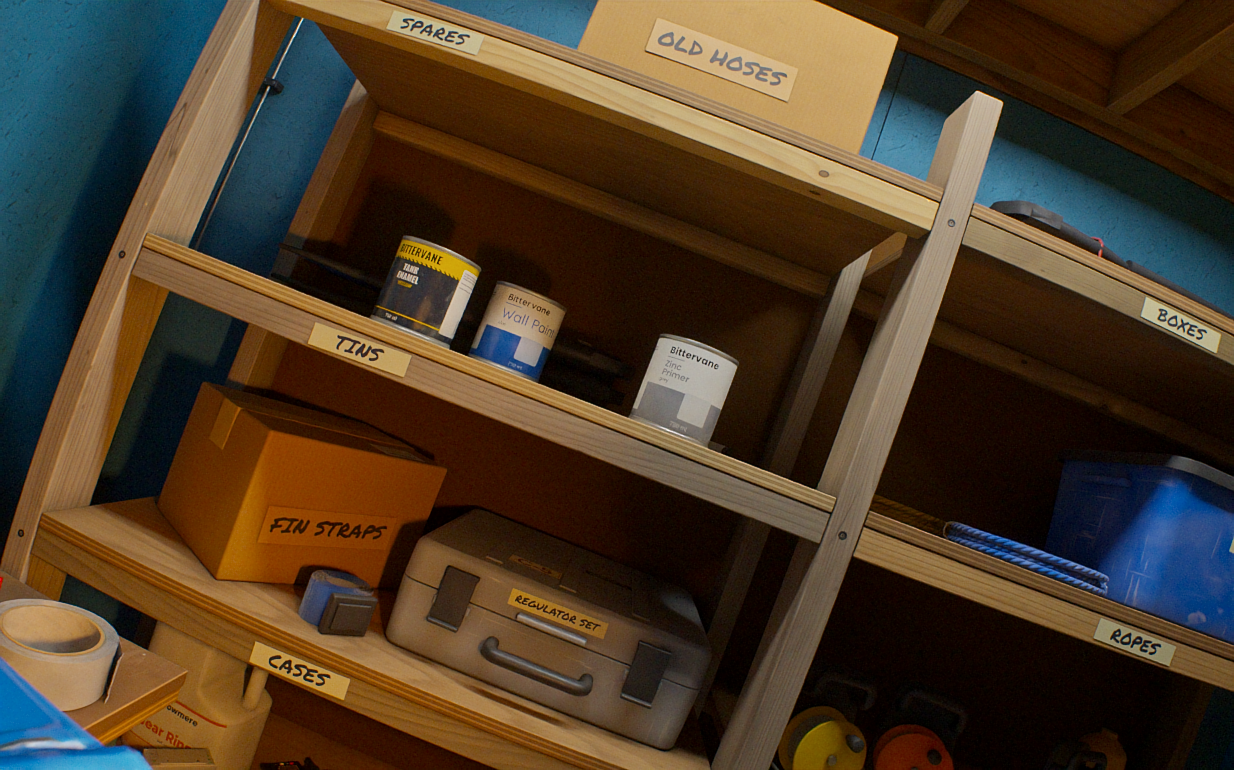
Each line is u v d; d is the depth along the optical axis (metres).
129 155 1.075
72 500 0.810
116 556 0.757
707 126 0.798
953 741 0.905
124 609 1.272
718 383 0.829
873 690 0.848
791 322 1.246
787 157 0.796
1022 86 1.362
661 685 0.815
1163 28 1.131
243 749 0.952
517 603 0.830
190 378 1.305
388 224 1.253
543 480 1.222
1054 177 1.347
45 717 0.193
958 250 0.811
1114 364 1.069
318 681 0.749
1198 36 1.015
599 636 0.826
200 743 0.899
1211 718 1.270
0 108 0.804
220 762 0.908
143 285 0.813
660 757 0.803
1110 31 1.238
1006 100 1.358
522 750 0.747
